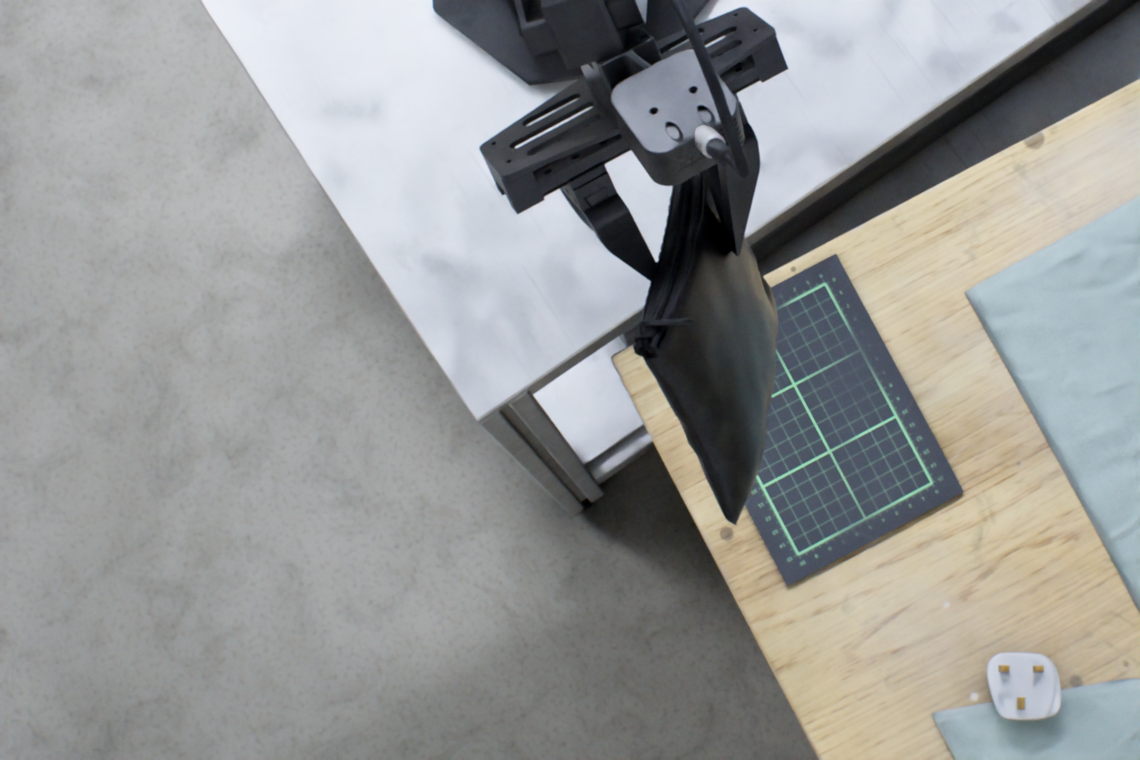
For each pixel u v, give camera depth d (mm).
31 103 2406
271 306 2363
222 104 2405
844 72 1547
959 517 1504
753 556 1499
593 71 1070
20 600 2303
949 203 1545
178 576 2308
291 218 2381
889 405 1515
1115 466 1508
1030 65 2200
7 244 2376
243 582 2307
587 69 1083
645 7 1060
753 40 1094
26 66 2414
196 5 2427
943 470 1506
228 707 2283
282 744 2275
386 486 2327
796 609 1492
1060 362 1521
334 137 1539
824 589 1495
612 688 2287
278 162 2393
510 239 1525
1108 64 2256
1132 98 1559
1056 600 1493
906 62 1548
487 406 1503
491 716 2281
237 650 2294
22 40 2420
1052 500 1506
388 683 2288
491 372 1508
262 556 2313
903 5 1556
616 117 1018
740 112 1109
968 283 1534
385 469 2330
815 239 2223
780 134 1539
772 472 1506
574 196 1095
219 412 2341
